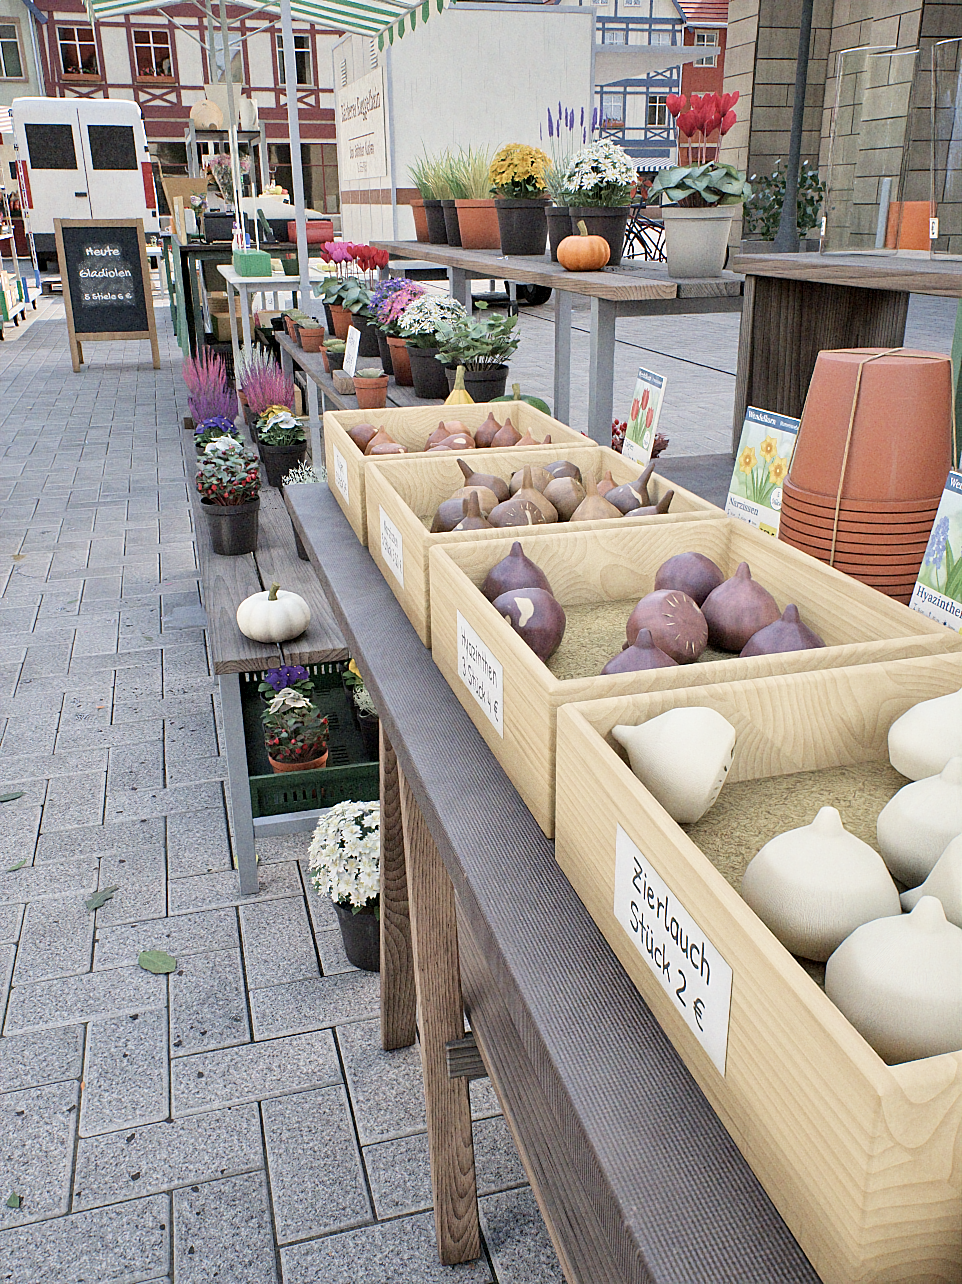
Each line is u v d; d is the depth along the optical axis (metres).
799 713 0.557
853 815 0.521
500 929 0.503
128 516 4.108
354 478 1.068
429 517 1.029
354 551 1.049
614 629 0.748
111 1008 1.603
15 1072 1.490
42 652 2.870
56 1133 1.392
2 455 5.110
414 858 1.134
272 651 1.650
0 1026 1.575
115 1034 1.551
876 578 0.843
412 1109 1.418
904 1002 0.355
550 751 0.555
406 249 2.880
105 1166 1.343
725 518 0.825
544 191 2.384
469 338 1.876
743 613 0.690
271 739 2.070
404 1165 1.337
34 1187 1.318
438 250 2.717
